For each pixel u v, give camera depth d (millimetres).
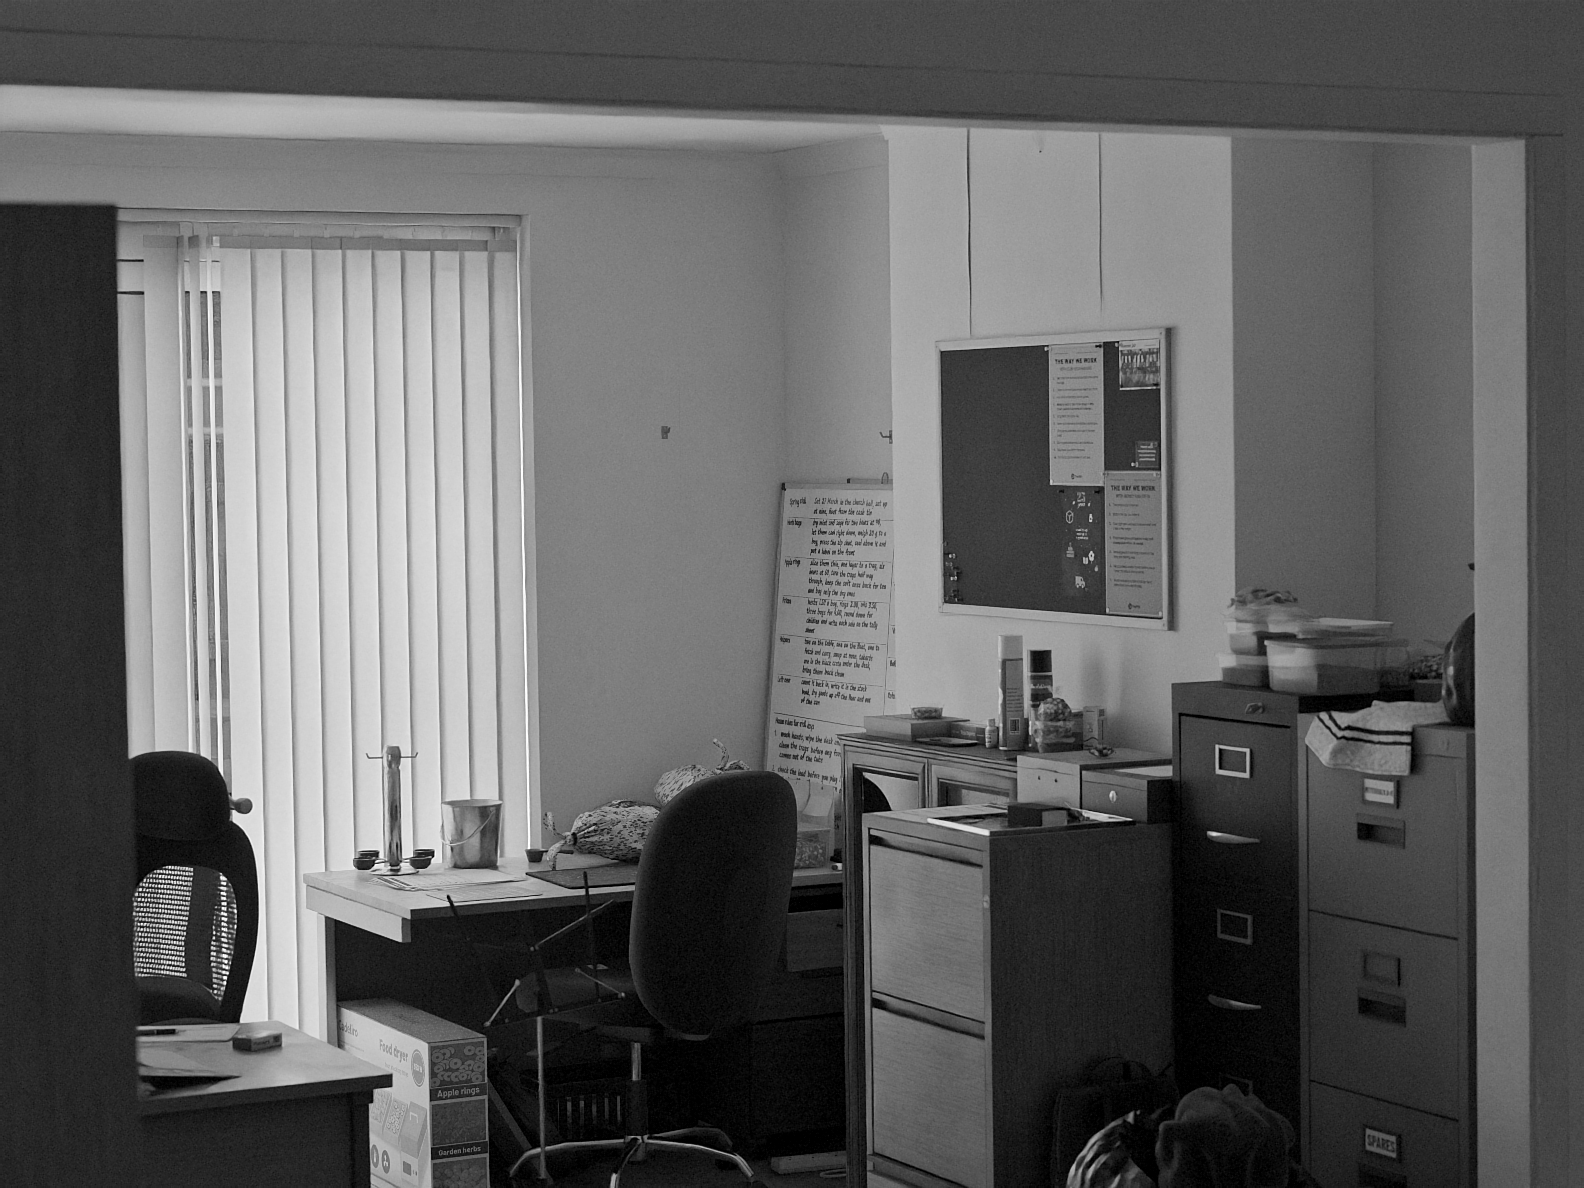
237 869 6617
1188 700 6220
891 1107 6470
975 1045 6177
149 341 8179
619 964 8085
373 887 8041
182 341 8223
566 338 8625
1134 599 6829
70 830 2982
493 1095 7975
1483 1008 5337
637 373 8723
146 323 8173
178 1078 5669
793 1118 8288
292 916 8413
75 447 2971
